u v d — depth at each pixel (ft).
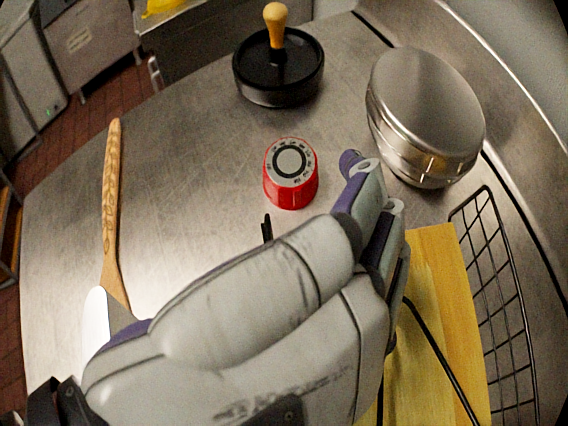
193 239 0.971
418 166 0.856
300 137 1.132
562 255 0.747
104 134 1.246
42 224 1.046
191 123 1.209
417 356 0.684
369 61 1.335
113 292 0.870
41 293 0.896
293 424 0.247
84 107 6.096
